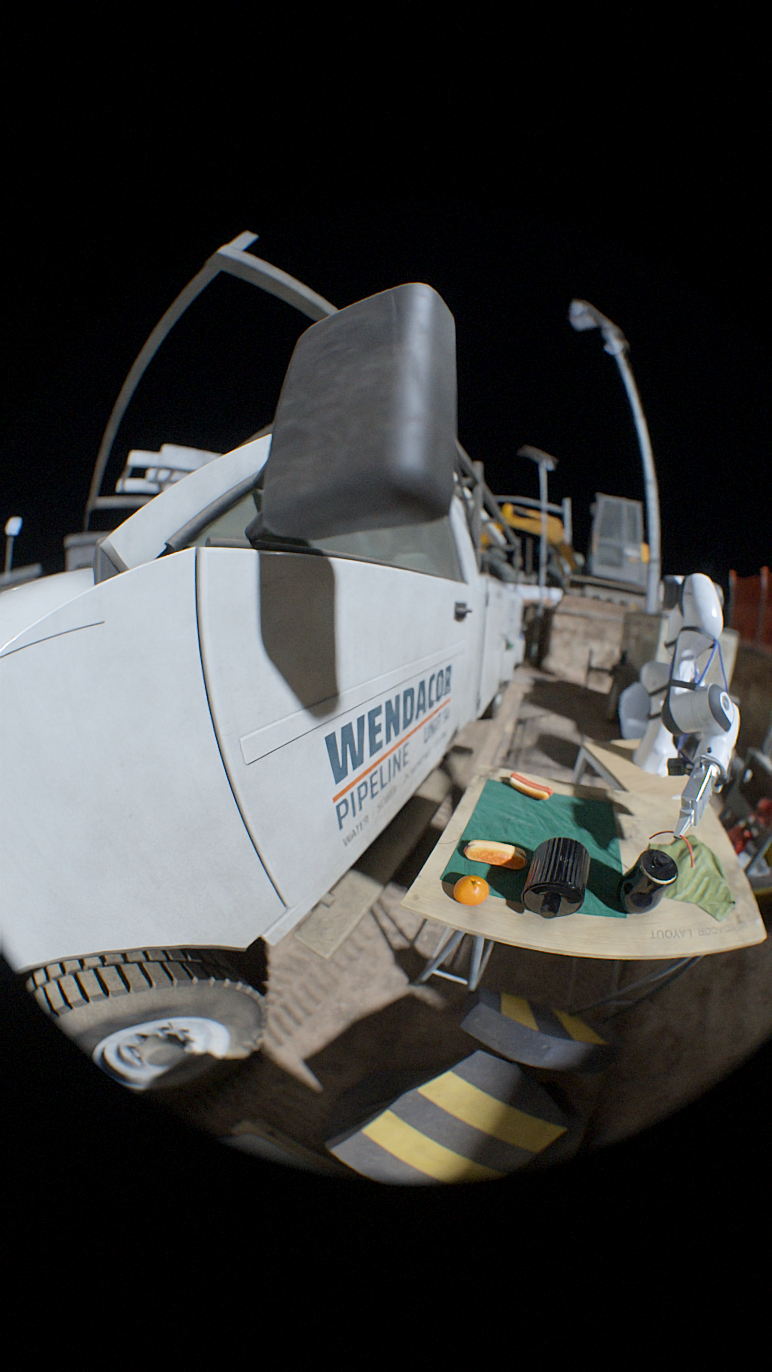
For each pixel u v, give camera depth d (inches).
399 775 38.20
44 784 3.99
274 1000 20.29
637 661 106.82
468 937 35.35
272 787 18.12
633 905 11.73
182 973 8.78
